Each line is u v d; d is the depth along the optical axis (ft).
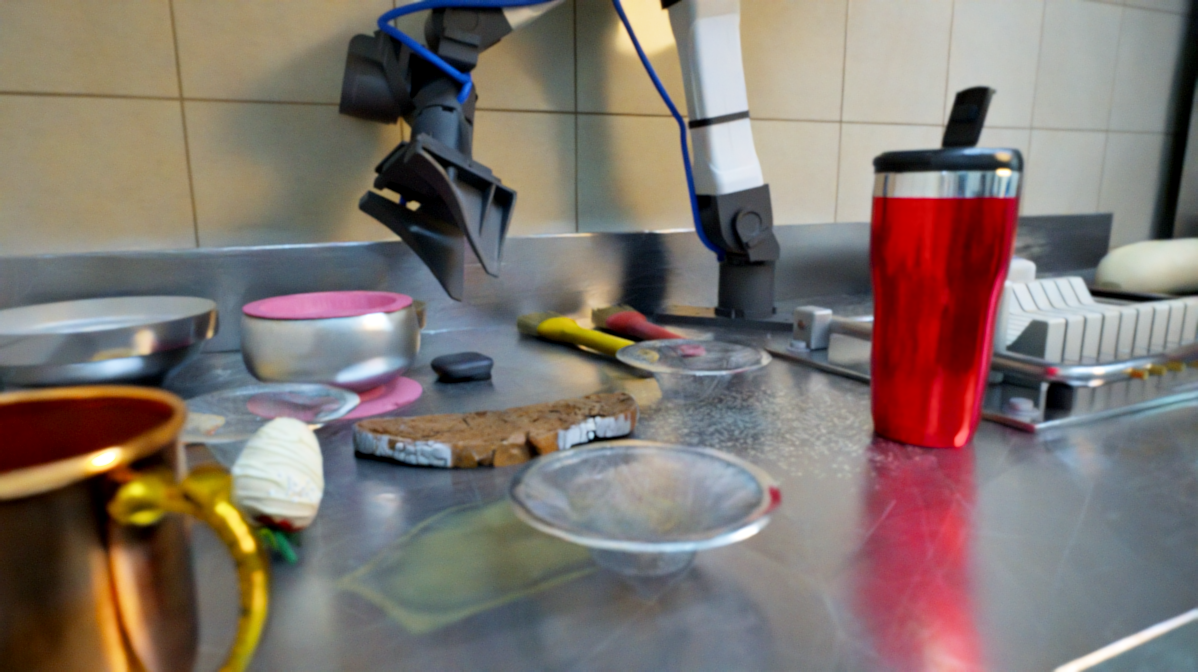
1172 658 0.899
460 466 1.390
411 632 0.885
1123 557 1.044
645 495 1.266
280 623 0.906
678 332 2.637
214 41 2.309
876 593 0.959
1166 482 1.300
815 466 1.388
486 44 2.240
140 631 0.658
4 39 2.094
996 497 1.245
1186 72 4.473
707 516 1.064
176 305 2.173
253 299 2.400
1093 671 0.825
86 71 2.186
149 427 0.795
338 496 1.274
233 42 2.332
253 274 2.387
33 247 2.209
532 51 2.742
